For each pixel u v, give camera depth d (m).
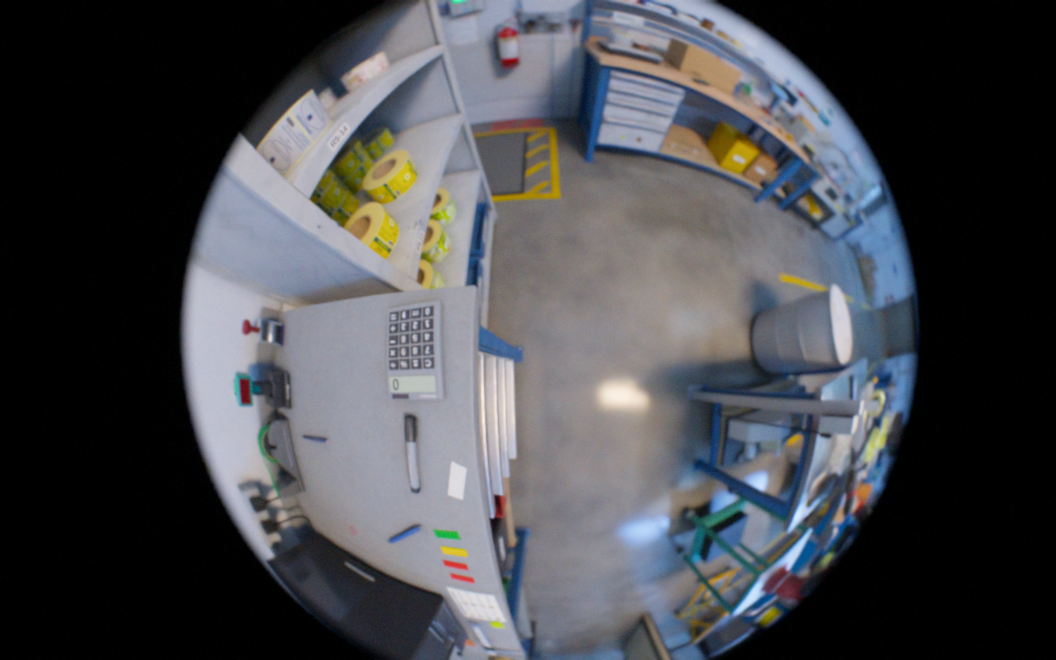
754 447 0.775
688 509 1.003
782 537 0.835
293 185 0.107
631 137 1.164
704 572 0.890
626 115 0.978
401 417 0.299
